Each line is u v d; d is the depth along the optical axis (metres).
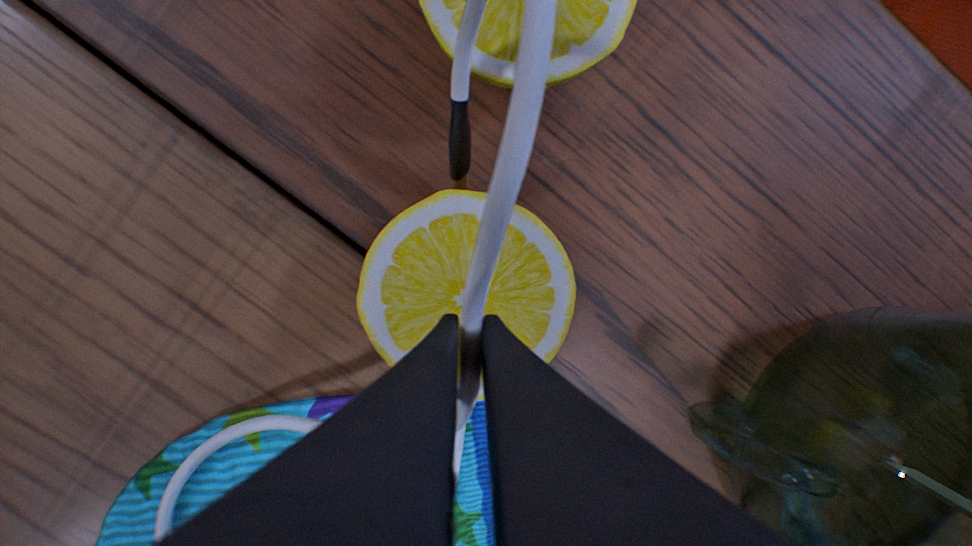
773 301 0.186
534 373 0.075
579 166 0.176
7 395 0.175
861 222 0.184
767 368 0.190
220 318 0.176
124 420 0.179
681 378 0.188
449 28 0.133
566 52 0.136
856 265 0.186
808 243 0.184
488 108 0.171
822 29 0.174
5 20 0.160
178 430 0.180
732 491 0.195
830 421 0.194
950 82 0.179
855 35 0.175
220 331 0.177
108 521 0.177
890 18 0.175
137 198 0.169
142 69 0.164
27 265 0.170
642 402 0.188
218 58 0.165
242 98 0.167
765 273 0.185
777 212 0.182
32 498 0.181
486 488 0.185
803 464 0.196
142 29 0.162
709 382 0.189
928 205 0.185
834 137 0.179
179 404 0.179
